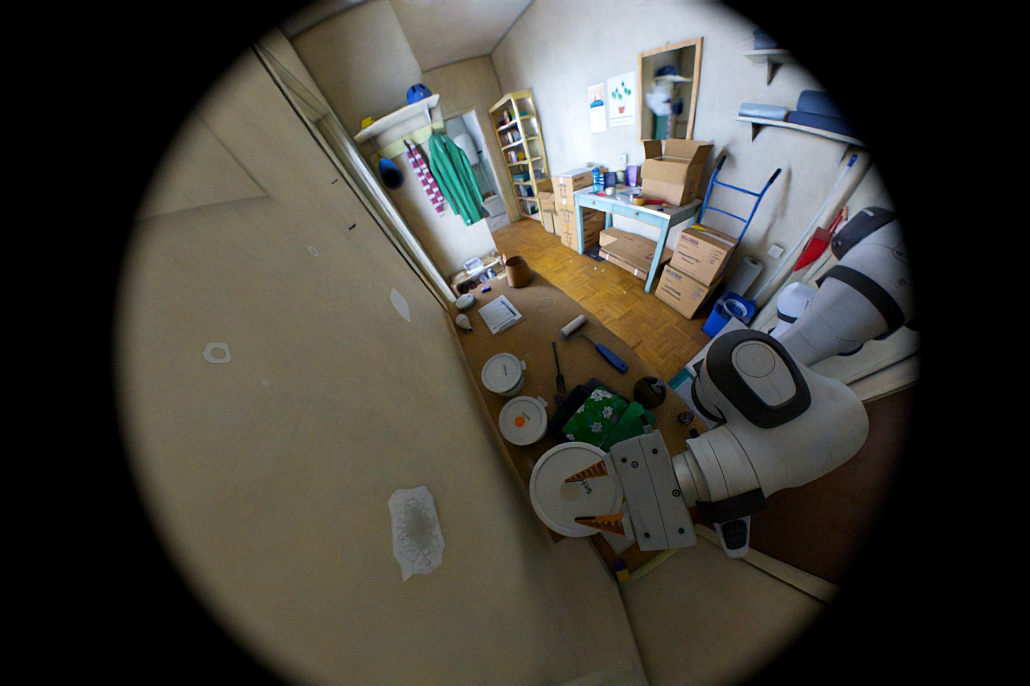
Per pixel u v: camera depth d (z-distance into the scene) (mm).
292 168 172
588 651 137
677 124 690
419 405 295
